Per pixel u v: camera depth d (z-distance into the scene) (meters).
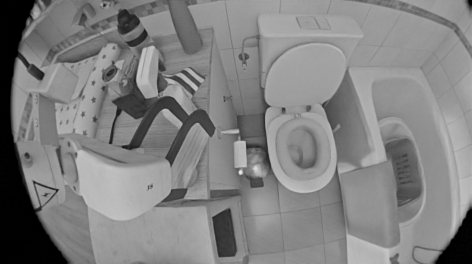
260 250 0.986
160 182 0.141
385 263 0.463
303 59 0.640
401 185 0.942
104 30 0.550
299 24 0.574
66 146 0.115
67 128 0.441
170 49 0.605
